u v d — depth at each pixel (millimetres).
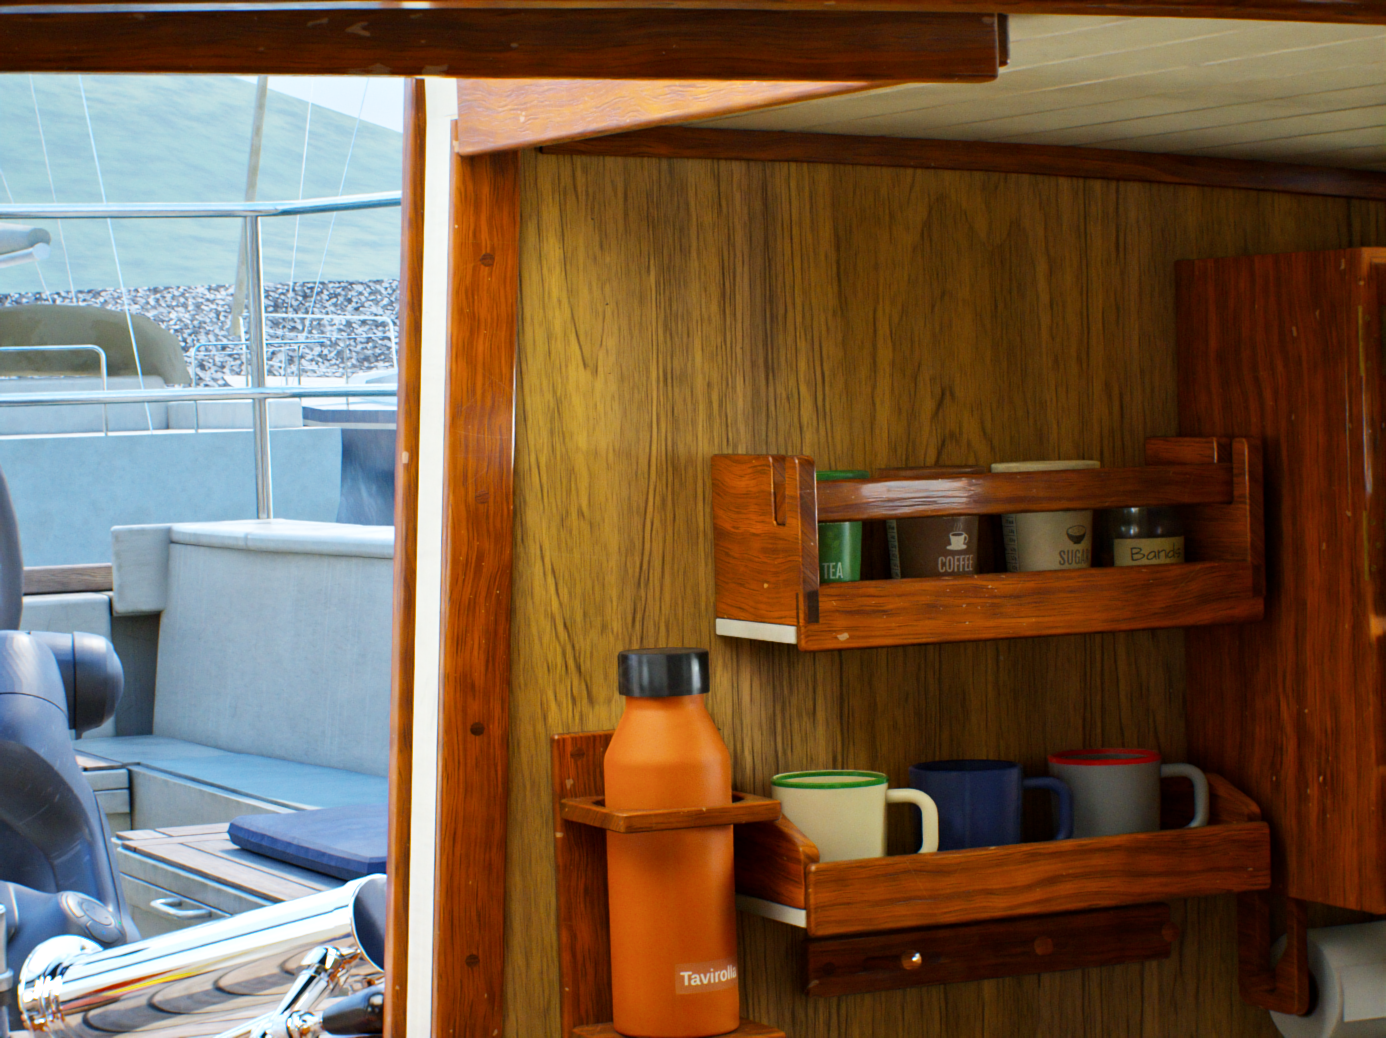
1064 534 2406
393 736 2361
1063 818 2394
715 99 1943
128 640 5409
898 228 2427
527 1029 2335
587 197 2329
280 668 4962
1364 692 2351
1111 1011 2525
